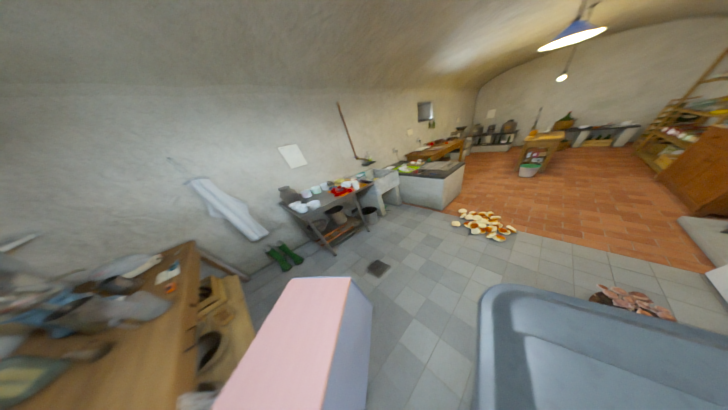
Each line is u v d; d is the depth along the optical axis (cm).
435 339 103.2
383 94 230.6
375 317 121.0
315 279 90.2
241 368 59.0
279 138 158.2
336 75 165.2
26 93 76.8
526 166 284.7
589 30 96.0
